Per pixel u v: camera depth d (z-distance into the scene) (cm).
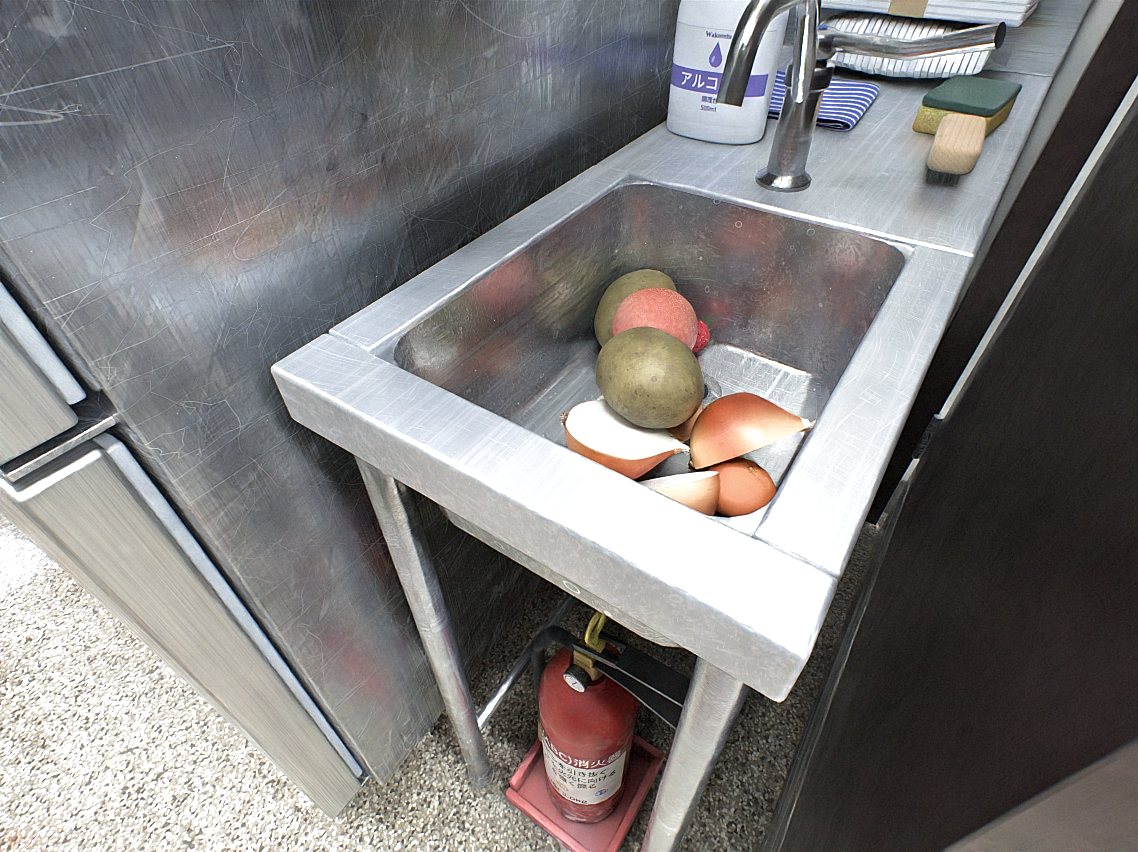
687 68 59.2
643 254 60.7
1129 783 19.0
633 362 44.1
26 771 95.6
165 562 43.7
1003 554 37.6
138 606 43.3
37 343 33.1
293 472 47.6
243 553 46.6
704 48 57.3
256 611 52.2
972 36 40.1
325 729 70.7
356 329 39.7
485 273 44.9
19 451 33.7
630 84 66.4
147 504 41.4
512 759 95.4
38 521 35.9
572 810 84.3
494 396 50.9
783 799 83.4
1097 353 38.1
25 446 33.8
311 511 50.9
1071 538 28.8
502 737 97.6
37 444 34.3
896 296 41.8
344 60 38.2
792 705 100.8
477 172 51.7
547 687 67.6
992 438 56.6
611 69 62.3
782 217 51.7
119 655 108.3
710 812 90.1
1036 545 32.8
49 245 29.6
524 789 91.4
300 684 63.7
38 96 27.3
